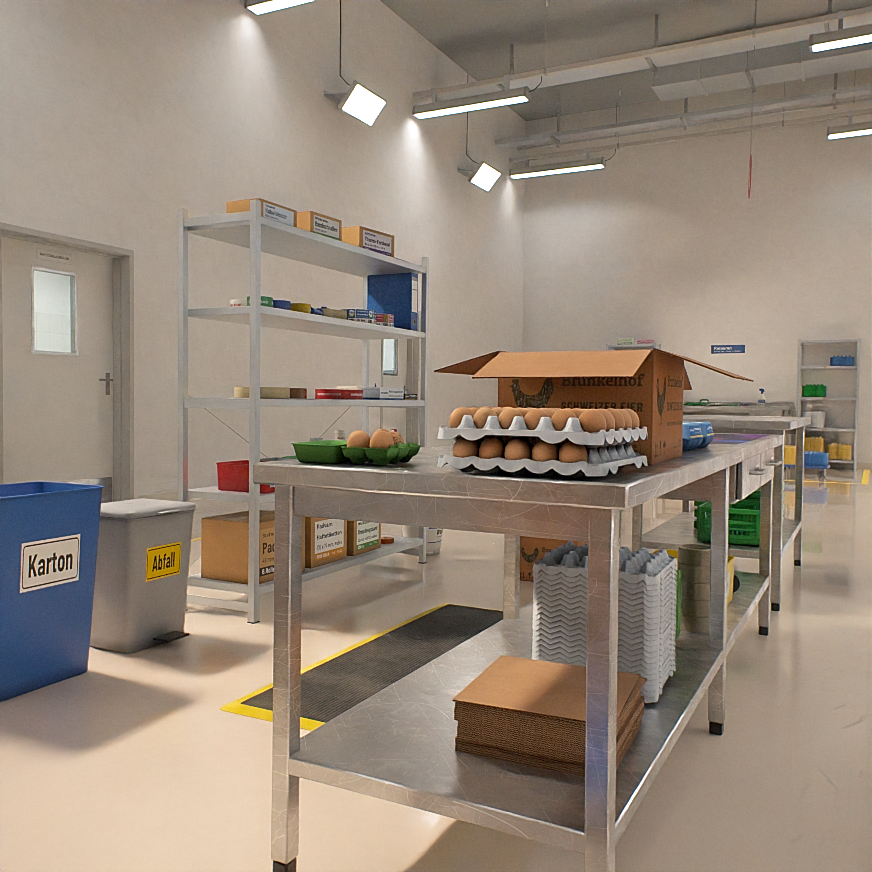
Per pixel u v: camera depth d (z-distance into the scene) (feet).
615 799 4.469
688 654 7.568
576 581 6.465
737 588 10.011
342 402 13.114
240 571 11.679
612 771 4.405
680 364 6.182
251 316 11.251
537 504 4.535
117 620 10.006
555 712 5.183
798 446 15.853
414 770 5.135
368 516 5.030
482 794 4.839
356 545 13.850
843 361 39.162
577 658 6.479
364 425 16.144
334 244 12.815
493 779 5.029
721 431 12.735
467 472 4.740
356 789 5.081
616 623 4.416
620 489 4.192
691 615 8.273
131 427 22.615
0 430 19.277
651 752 5.452
